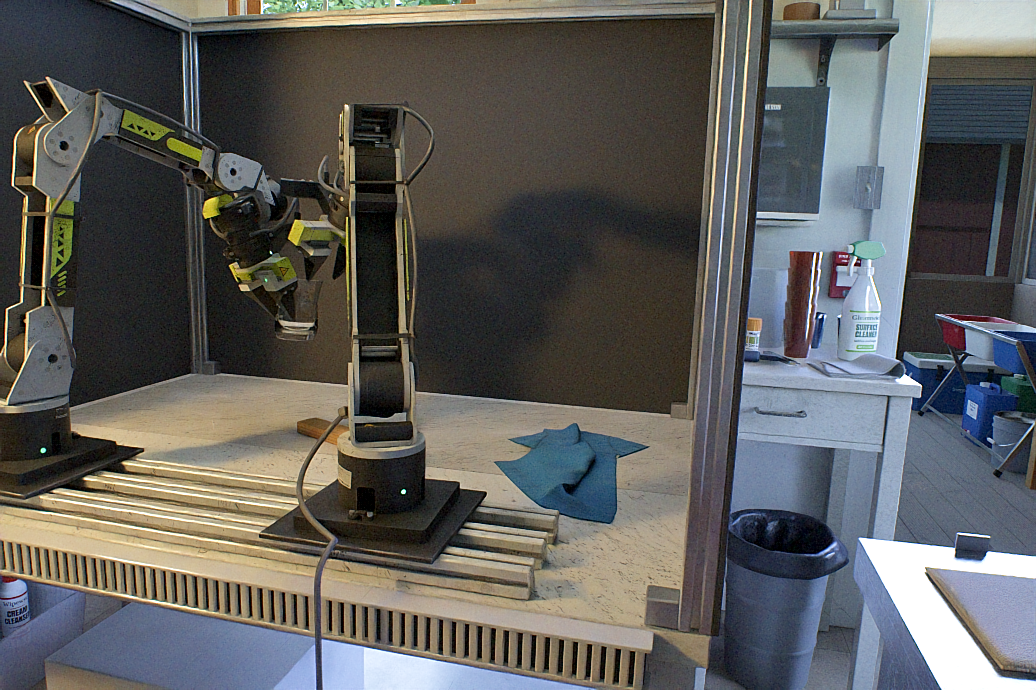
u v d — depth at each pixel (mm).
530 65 1349
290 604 688
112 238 1351
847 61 1920
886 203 1937
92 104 880
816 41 1930
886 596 572
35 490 800
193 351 1588
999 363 3733
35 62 1160
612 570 742
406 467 741
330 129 1463
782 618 1758
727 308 580
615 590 701
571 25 1320
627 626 641
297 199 1167
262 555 738
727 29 547
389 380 758
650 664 652
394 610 660
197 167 1022
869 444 1558
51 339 870
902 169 1915
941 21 4110
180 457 1041
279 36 1459
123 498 804
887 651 570
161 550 754
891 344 1989
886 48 1893
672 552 788
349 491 741
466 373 1474
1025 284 4904
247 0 2357
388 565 710
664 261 1346
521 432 1230
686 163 1310
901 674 520
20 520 804
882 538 1578
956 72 4902
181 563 728
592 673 624
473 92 1382
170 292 1518
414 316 776
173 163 1046
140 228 1420
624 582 717
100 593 743
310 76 1456
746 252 569
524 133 1371
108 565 736
